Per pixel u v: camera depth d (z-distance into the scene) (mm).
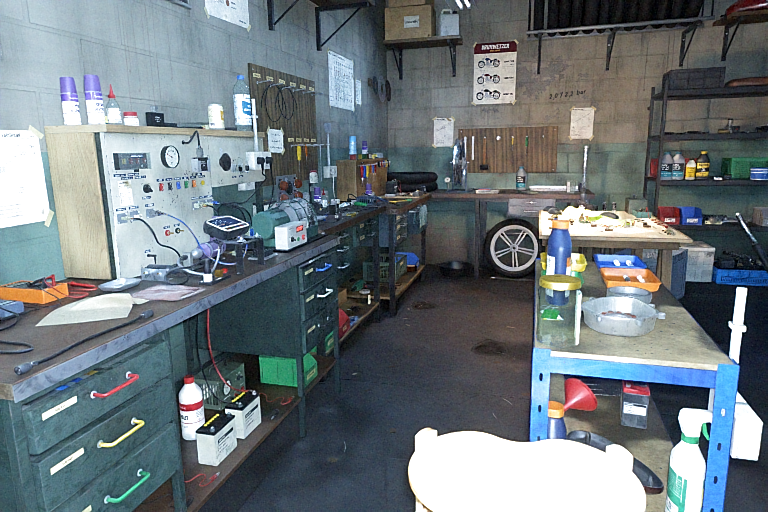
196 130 2103
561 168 5405
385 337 3697
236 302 2410
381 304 4481
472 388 2893
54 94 1824
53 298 1597
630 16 4560
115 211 1781
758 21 4640
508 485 979
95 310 1490
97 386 1236
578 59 5174
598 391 1838
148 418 1406
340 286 4464
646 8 4468
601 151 5272
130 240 1851
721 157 4996
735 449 1087
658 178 4547
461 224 5801
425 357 3332
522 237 5255
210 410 2286
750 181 4364
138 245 1889
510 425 2504
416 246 5993
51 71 1810
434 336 3699
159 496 1723
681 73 4438
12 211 1688
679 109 5016
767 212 4588
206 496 1718
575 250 5521
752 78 4317
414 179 5275
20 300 1592
